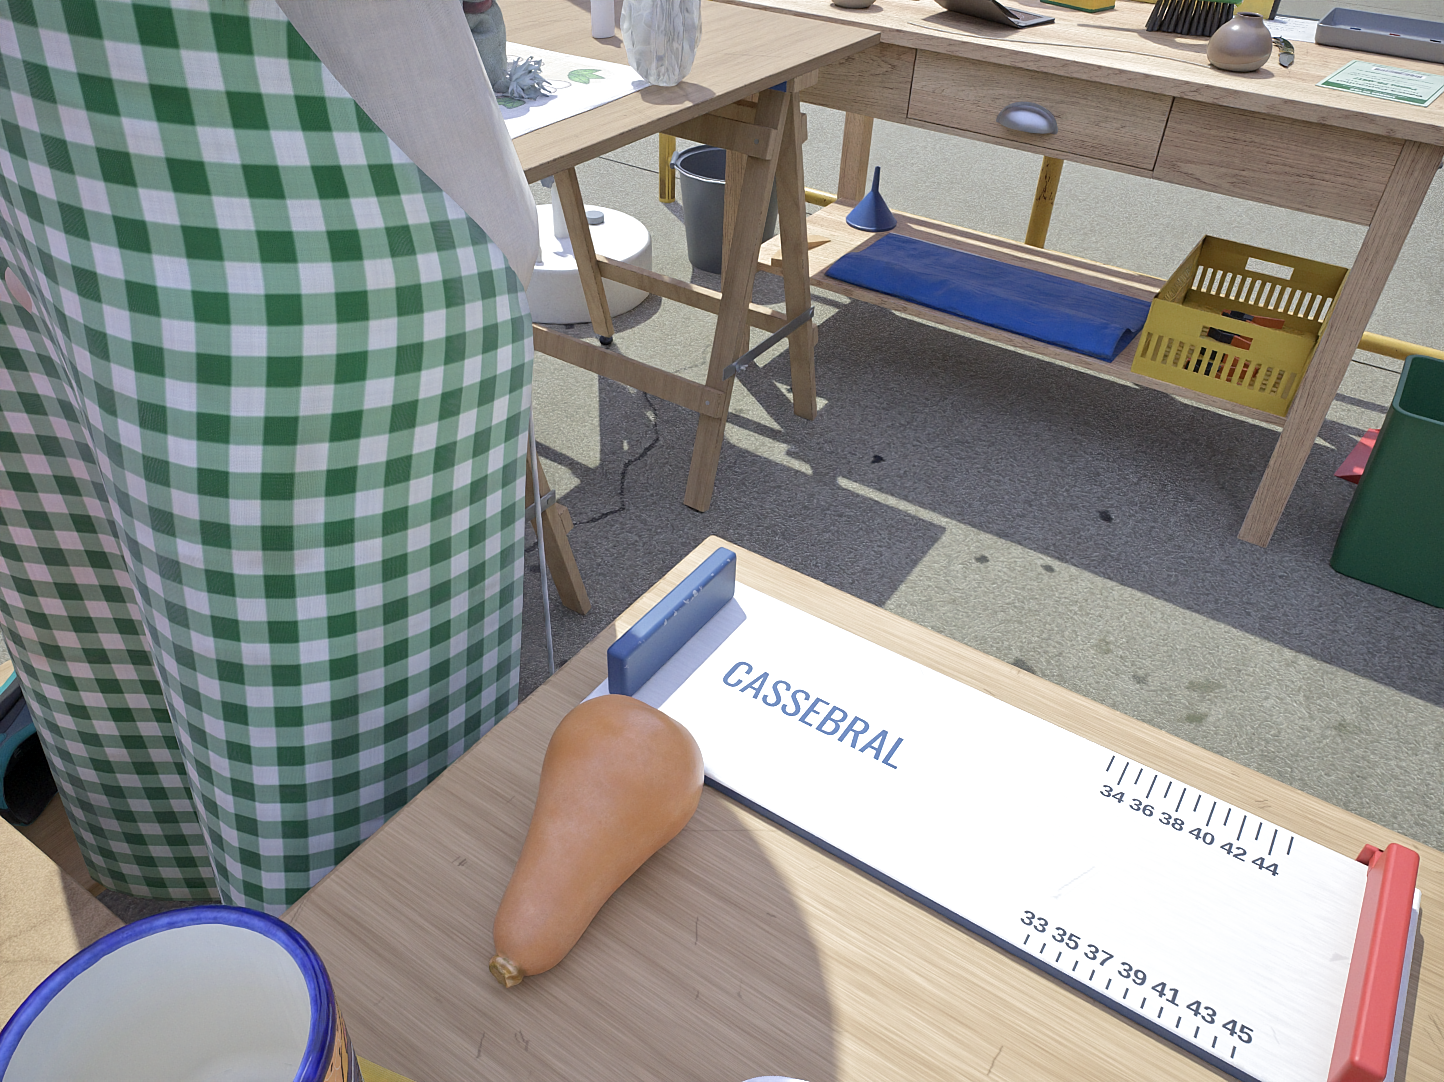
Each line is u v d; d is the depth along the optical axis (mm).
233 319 398
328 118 388
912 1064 391
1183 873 451
